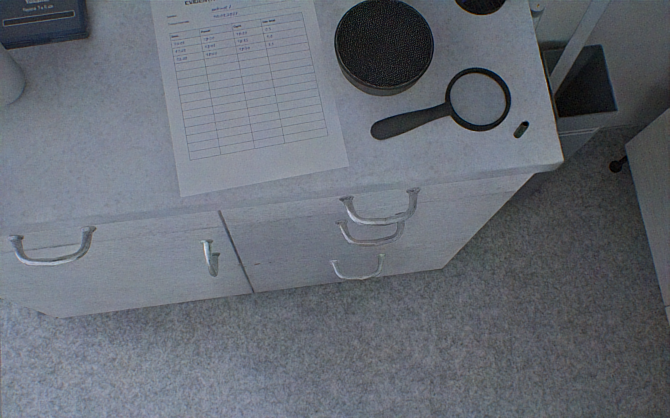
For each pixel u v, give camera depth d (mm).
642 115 1826
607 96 1332
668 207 1566
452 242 1389
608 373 1729
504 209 1822
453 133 895
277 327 1713
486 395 1699
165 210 857
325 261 1394
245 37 913
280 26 920
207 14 919
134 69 894
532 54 930
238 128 881
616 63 1488
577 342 1744
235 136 878
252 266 1343
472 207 1140
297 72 905
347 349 1709
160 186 857
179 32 910
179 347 1689
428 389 1695
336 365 1698
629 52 1445
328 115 892
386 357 1709
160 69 896
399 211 1099
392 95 883
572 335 1748
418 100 904
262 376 1682
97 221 862
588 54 1365
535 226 1815
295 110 891
